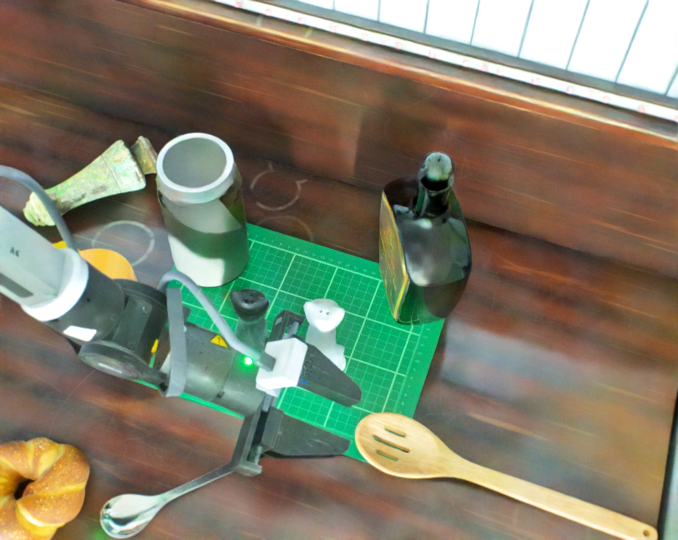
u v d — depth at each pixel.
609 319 0.948
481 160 0.927
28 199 1.020
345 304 0.948
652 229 0.924
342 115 0.944
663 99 0.798
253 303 0.826
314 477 0.848
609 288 0.969
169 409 0.883
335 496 0.838
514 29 0.800
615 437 0.875
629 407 0.893
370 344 0.923
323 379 0.802
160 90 1.016
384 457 0.844
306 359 0.801
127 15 0.931
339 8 0.851
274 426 0.758
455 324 0.941
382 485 0.845
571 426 0.881
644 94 0.801
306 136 0.994
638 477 0.854
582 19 0.771
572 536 0.822
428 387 0.901
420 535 0.820
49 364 0.907
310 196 1.029
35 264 0.641
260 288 0.957
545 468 0.857
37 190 0.695
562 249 0.995
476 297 0.959
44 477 0.809
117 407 0.883
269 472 0.850
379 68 0.852
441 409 0.888
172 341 0.731
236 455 0.756
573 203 0.933
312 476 0.848
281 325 0.800
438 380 0.905
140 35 0.950
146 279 0.964
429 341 0.926
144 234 0.996
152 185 1.034
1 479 0.812
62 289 0.658
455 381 0.905
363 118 0.937
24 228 0.641
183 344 0.734
